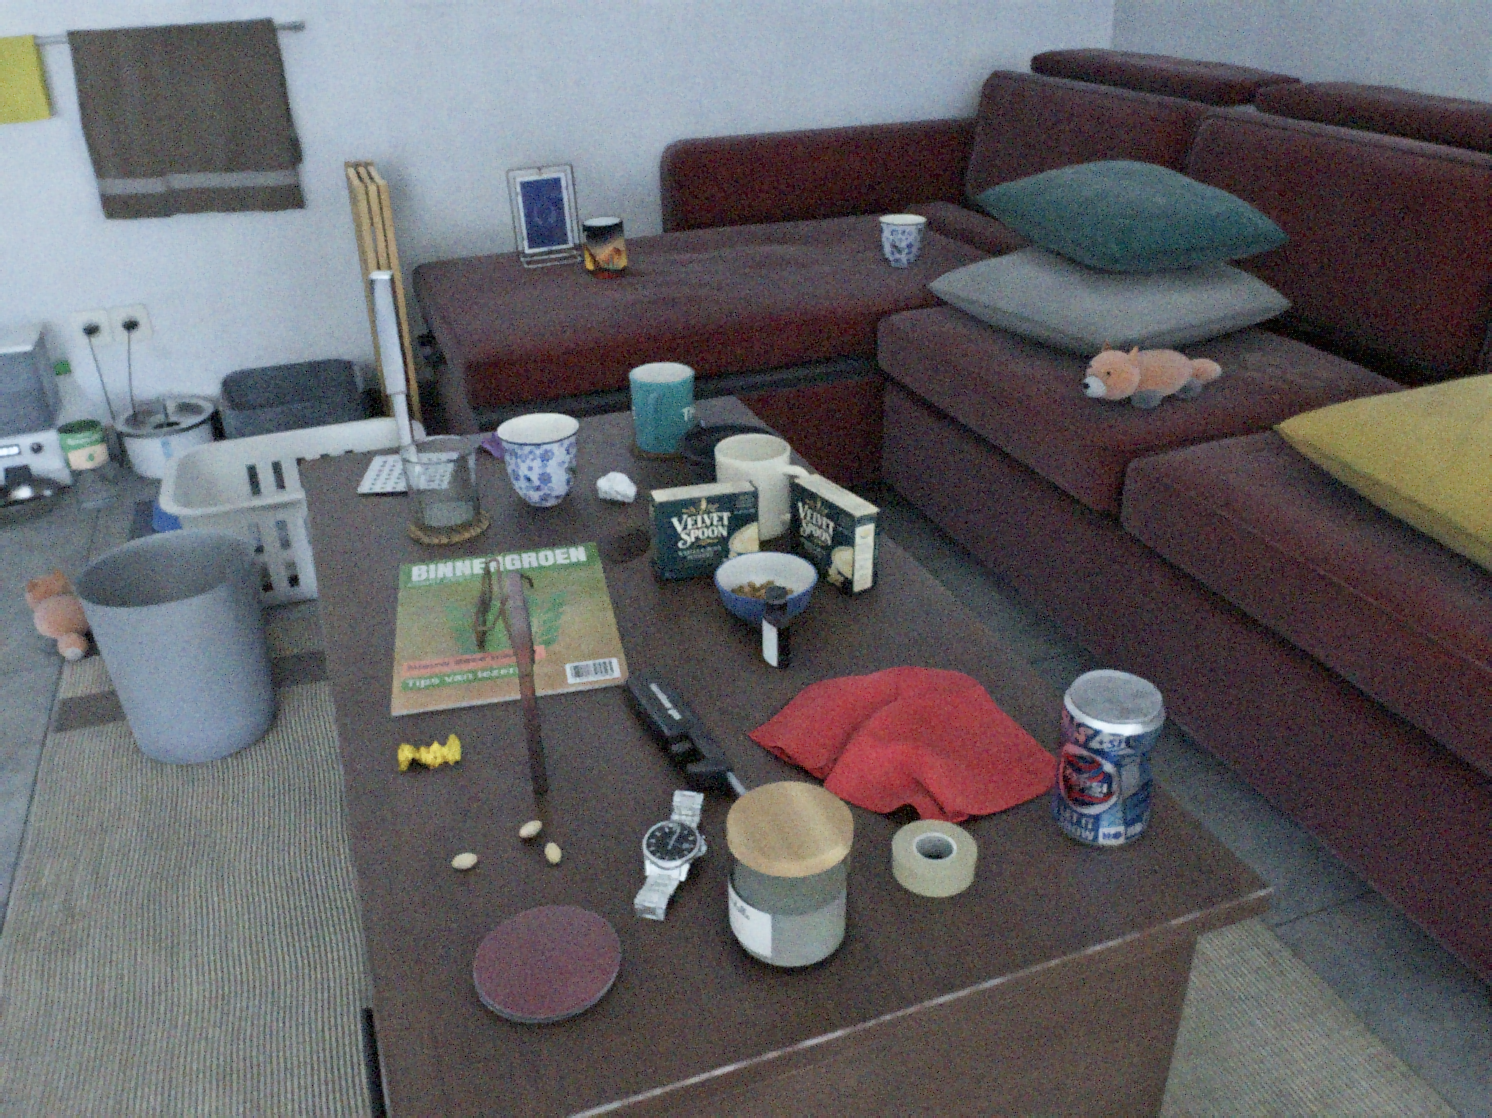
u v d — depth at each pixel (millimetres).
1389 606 1244
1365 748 1324
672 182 2832
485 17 2708
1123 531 1704
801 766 981
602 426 1662
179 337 2767
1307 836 1554
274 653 2002
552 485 1407
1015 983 784
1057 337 1881
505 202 2896
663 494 1242
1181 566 1526
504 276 2462
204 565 1824
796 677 1097
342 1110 1214
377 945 815
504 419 2090
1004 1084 881
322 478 1525
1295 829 1567
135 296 2697
